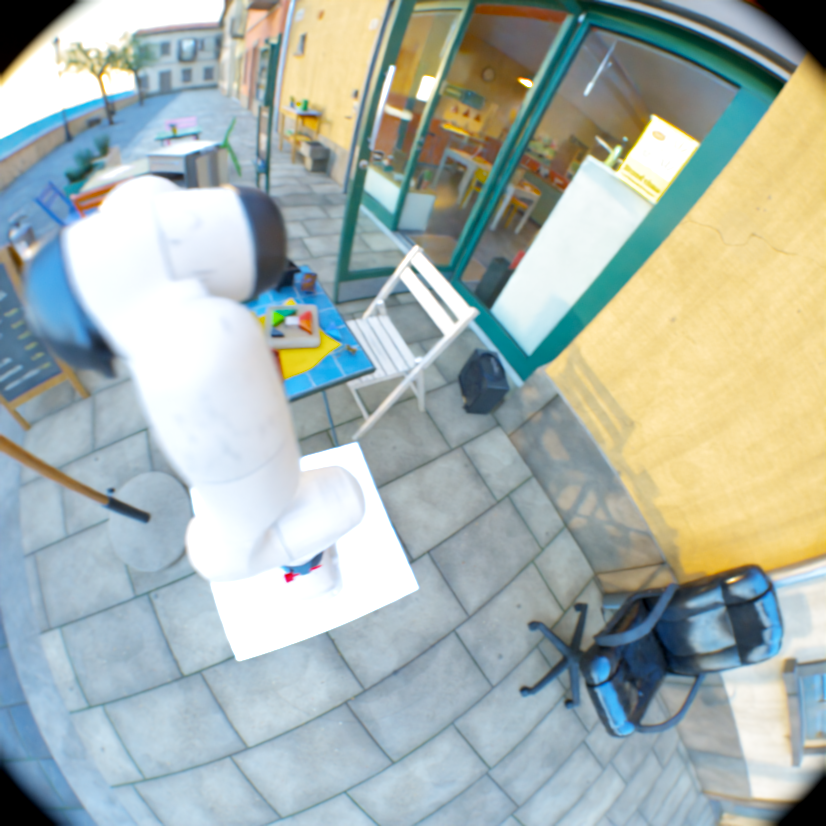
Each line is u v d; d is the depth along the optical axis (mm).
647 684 751
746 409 687
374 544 685
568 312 1636
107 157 1468
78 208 845
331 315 929
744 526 745
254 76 4689
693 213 613
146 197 114
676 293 796
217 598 504
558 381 1420
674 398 939
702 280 694
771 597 486
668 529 1083
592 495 1414
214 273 161
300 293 941
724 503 822
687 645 739
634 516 1215
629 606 965
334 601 589
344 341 889
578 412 1378
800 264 367
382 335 1303
